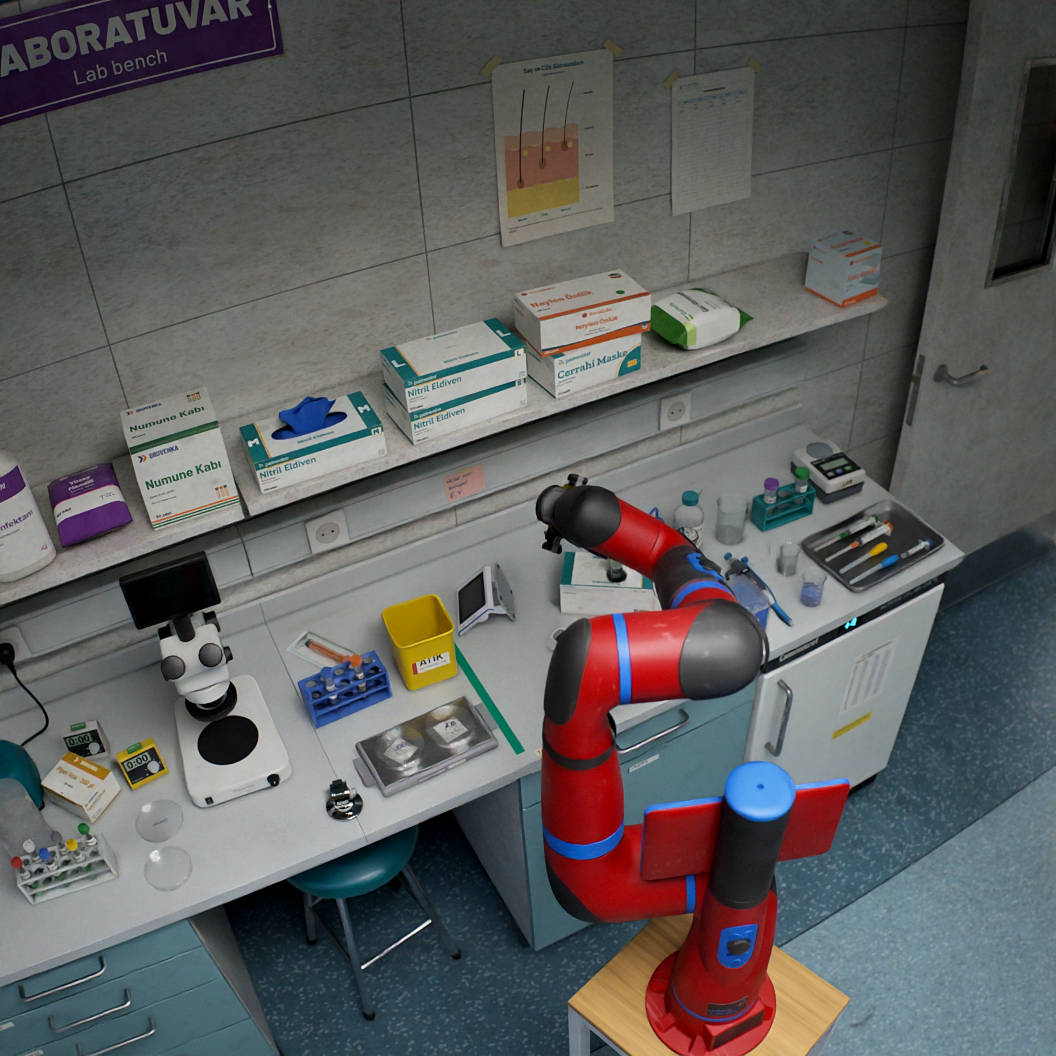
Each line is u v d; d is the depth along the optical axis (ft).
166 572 5.147
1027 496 10.298
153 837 5.593
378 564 7.176
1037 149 8.161
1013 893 8.025
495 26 5.380
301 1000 7.681
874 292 6.892
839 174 7.233
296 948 8.061
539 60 5.620
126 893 5.292
